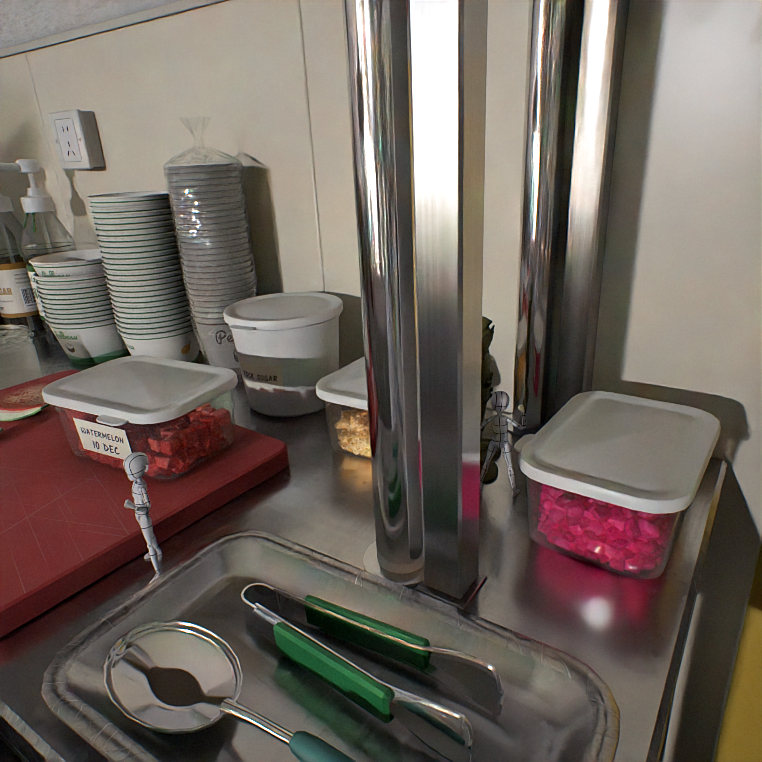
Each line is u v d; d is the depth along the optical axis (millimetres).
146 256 783
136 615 384
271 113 736
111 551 443
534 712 320
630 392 598
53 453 593
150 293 798
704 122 489
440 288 324
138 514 428
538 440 454
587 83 494
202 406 585
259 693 340
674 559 430
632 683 335
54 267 854
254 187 793
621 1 465
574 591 405
